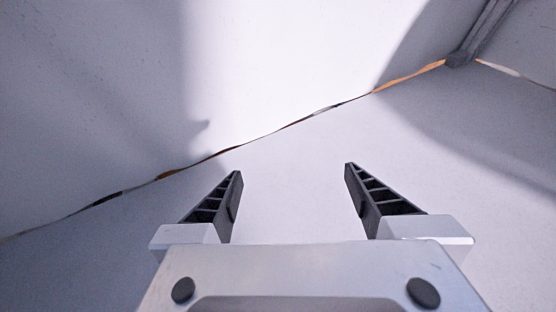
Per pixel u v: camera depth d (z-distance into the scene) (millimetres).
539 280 342
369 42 527
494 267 360
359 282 50
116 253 494
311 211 471
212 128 560
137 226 527
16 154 430
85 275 476
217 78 451
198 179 582
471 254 375
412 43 589
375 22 491
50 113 389
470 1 564
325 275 53
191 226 86
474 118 542
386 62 604
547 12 520
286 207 488
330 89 614
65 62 344
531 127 500
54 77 357
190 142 557
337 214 457
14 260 534
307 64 517
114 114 435
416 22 542
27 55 327
